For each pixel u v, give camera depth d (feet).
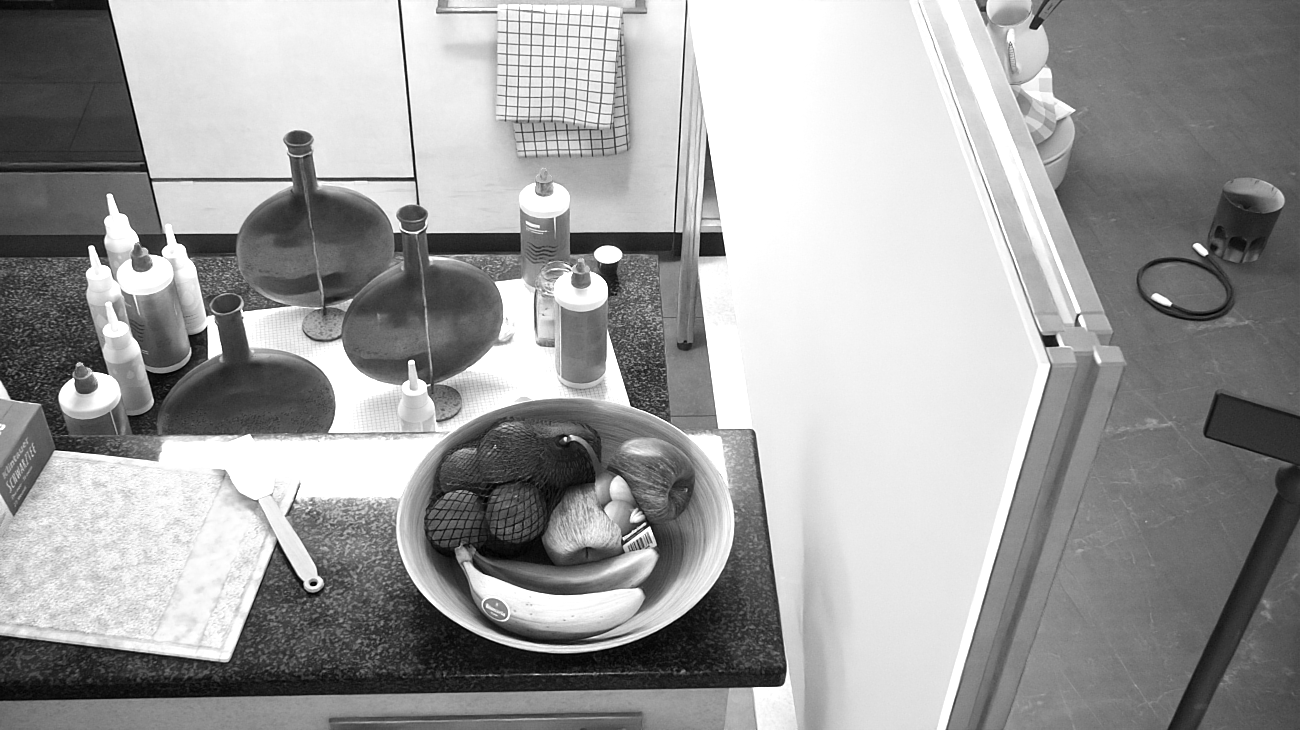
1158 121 8.034
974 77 3.297
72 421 5.333
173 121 10.205
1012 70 6.999
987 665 3.239
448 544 4.365
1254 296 7.018
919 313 3.431
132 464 4.820
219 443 4.914
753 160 6.133
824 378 4.637
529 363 6.175
